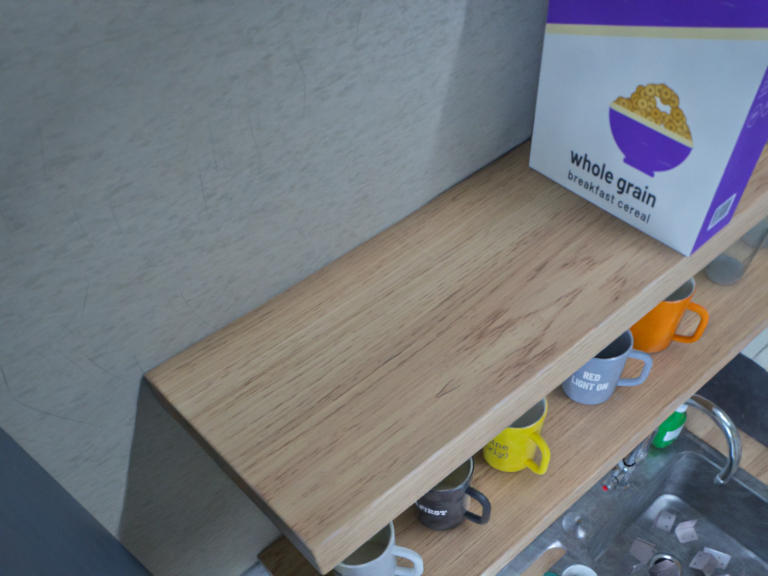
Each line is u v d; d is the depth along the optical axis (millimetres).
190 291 470
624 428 859
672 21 444
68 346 432
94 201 386
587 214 573
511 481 818
